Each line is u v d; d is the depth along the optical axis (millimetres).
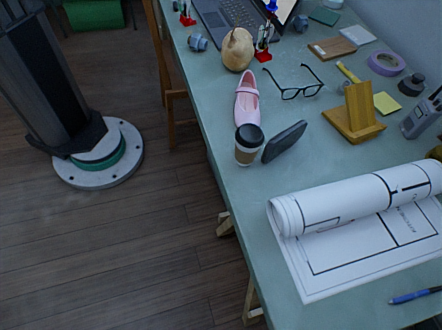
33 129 1298
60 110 1288
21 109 1171
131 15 2348
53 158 1480
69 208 1383
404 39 984
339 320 508
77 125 1432
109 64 1990
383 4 1035
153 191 1466
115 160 1471
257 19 1016
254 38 947
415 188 600
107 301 1172
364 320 511
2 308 1132
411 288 548
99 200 1417
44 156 1537
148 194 1454
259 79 858
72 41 2104
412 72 931
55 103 1245
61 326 1112
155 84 1910
